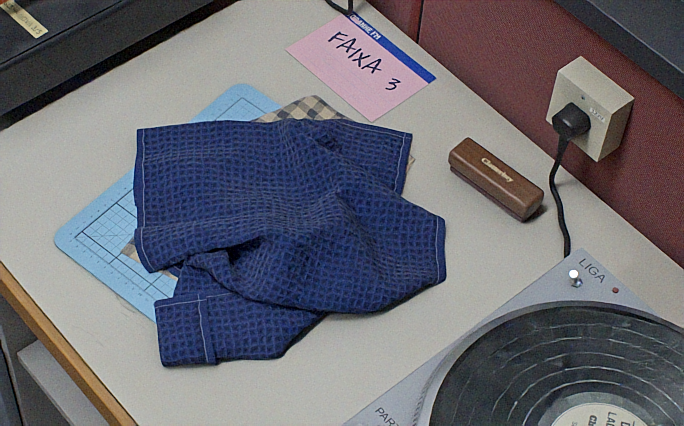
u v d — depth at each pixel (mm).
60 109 1533
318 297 1355
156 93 1554
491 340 1231
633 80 1368
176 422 1298
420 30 1631
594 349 1230
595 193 1511
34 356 1756
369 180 1445
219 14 1636
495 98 1572
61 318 1364
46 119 1523
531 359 1220
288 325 1346
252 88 1560
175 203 1438
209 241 1365
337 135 1511
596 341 1235
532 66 1487
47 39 1469
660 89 1343
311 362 1345
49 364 1750
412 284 1387
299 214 1420
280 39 1615
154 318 1364
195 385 1324
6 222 1434
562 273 1307
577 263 1315
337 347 1357
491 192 1461
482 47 1543
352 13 1645
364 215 1434
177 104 1545
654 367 1221
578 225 1464
